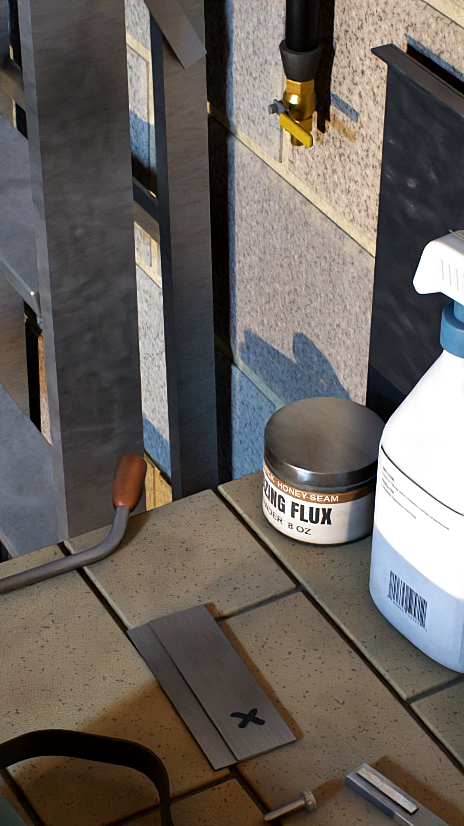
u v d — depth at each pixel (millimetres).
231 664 1192
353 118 1293
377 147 1277
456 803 1110
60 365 1437
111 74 1331
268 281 1475
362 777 1113
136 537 1288
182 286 1502
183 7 1374
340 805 1108
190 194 1461
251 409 1570
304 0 1248
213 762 1131
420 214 1221
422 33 1190
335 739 1148
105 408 1479
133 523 1299
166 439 1746
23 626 1221
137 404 1493
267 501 1289
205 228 1485
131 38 1569
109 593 1245
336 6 1269
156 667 1191
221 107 1455
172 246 1477
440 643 1182
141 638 1211
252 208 1462
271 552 1284
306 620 1228
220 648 1203
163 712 1164
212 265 1553
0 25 1723
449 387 1099
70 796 1111
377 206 1300
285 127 1280
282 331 1479
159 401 1734
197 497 1321
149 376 1738
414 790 1118
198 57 1392
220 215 1514
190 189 1459
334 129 1319
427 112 1179
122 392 1480
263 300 1492
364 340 1371
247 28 1383
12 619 1226
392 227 1256
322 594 1247
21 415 1762
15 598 1241
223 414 1621
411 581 1180
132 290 1435
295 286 1438
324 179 1352
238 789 1117
